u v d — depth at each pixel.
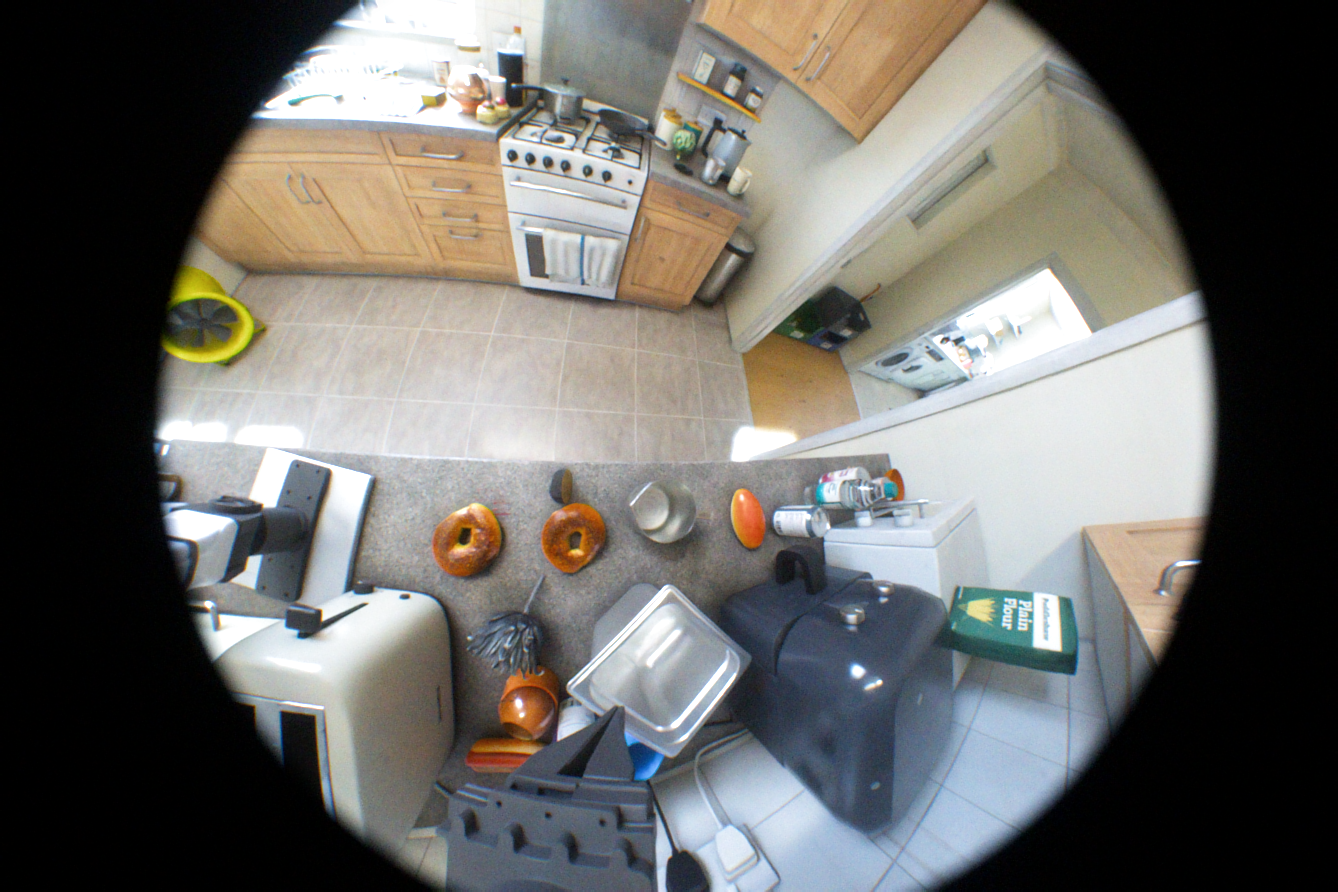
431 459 0.293
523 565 0.309
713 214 1.019
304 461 0.187
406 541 0.246
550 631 0.293
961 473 0.583
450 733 0.167
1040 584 0.341
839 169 0.934
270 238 0.457
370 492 0.237
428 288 1.075
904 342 1.984
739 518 0.446
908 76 0.480
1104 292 0.621
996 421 0.500
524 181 0.722
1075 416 0.322
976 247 1.290
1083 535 0.268
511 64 0.466
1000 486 0.477
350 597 0.160
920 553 0.337
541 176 0.721
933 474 0.665
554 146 0.642
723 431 1.631
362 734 0.073
